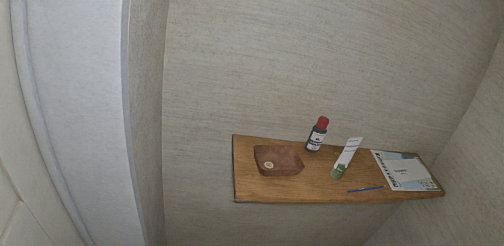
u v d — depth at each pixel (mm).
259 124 749
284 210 1016
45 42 268
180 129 737
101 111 342
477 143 724
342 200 618
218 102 695
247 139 749
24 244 283
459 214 745
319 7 562
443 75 694
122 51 301
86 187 438
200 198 928
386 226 1197
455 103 771
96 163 401
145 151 536
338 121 767
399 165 784
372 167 757
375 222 1197
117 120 354
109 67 305
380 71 674
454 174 824
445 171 879
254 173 634
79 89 317
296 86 685
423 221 943
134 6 306
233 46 607
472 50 639
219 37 591
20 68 269
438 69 680
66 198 441
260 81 669
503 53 594
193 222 1023
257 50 618
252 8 556
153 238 711
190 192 904
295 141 792
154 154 655
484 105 702
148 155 574
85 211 487
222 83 663
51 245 381
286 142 778
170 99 677
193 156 801
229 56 621
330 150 790
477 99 741
